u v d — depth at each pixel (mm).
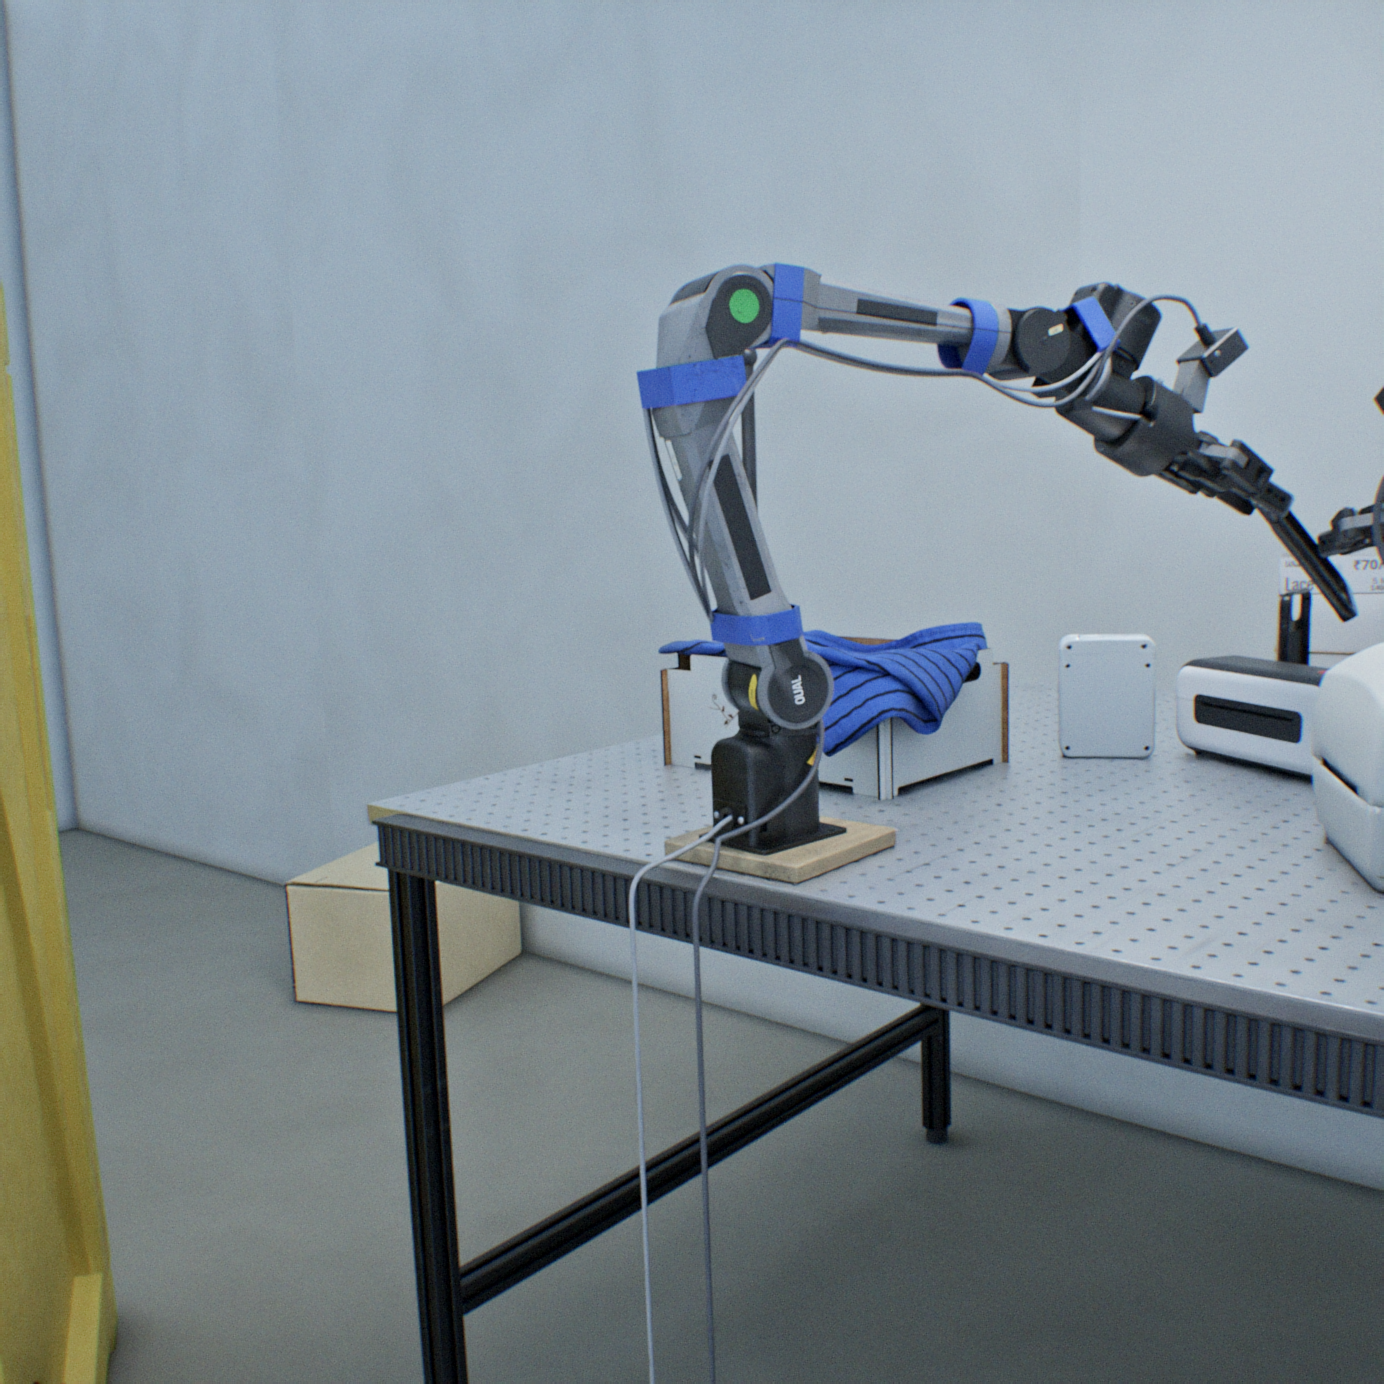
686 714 1470
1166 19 1952
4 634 1492
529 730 3021
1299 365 1906
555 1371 1653
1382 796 952
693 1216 1991
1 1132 1315
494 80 2814
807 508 2464
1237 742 1386
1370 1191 1986
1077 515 2142
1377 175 1807
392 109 3024
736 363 1020
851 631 2440
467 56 2854
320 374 3319
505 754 3083
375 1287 1840
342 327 3240
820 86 2329
